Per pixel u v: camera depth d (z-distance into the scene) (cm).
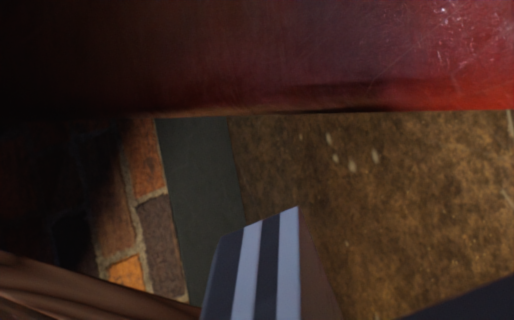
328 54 59.6
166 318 27.3
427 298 117.1
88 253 127.9
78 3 88.1
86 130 129.9
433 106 54.1
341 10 57.9
